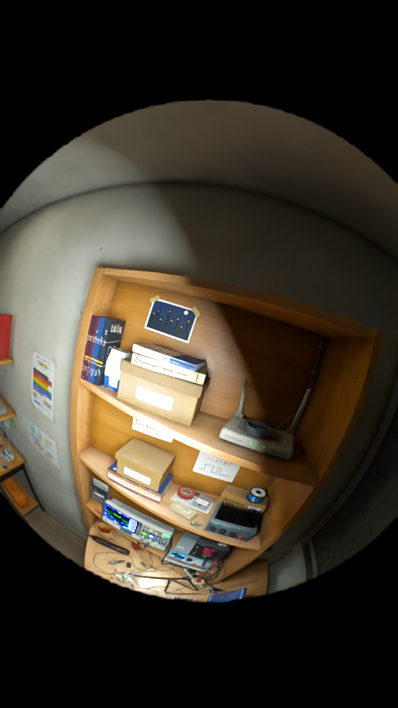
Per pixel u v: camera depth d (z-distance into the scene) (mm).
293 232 633
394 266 576
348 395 407
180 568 599
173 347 682
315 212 614
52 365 772
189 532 731
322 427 482
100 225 712
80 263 730
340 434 381
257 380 659
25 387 816
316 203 554
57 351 765
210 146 401
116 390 614
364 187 305
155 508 540
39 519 707
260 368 656
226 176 573
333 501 664
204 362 619
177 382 542
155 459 617
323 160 298
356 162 205
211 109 182
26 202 568
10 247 821
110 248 711
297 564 470
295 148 301
